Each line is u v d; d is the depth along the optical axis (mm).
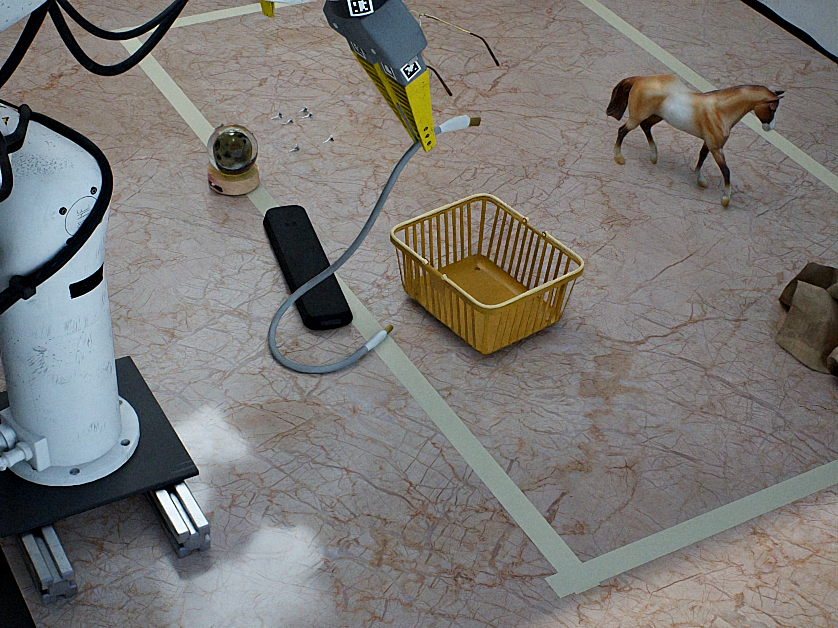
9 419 1276
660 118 1772
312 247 1607
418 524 1311
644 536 1313
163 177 1741
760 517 1338
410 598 1242
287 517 1310
